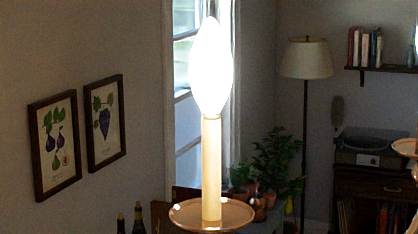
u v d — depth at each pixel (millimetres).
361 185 4540
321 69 4551
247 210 622
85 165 2782
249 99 4592
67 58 2601
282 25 4972
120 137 2983
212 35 565
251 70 4579
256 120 4768
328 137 5031
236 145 4381
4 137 2302
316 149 5086
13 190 2370
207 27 567
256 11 4569
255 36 4594
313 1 4850
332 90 4942
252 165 4772
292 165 5185
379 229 4591
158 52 3296
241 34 4341
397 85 4763
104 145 2874
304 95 4740
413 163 4570
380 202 4592
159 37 3292
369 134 4913
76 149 2657
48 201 2567
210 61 563
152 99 3281
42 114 2464
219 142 592
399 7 4642
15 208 2389
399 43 4695
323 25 4861
